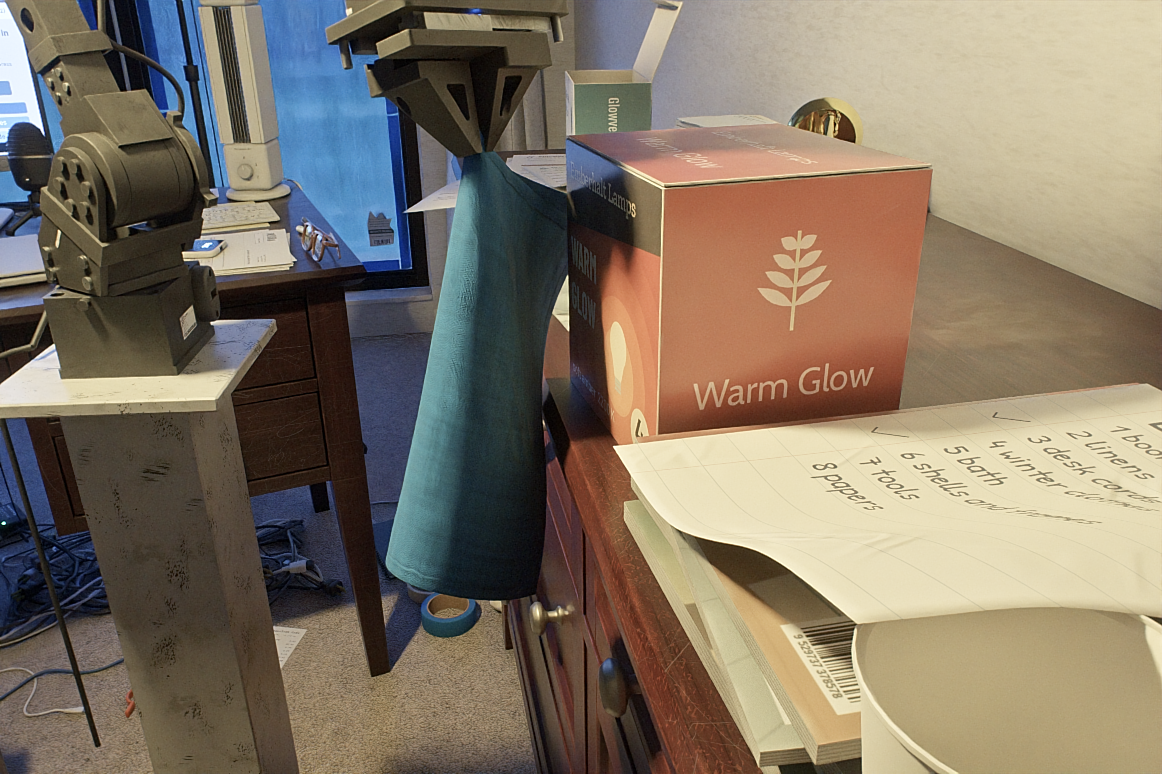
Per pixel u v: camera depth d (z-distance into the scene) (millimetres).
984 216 932
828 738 251
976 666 242
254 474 1396
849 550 254
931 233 910
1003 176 897
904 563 240
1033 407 440
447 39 421
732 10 1566
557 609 957
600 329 505
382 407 2653
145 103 671
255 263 1306
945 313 691
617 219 454
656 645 348
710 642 333
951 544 260
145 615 794
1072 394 454
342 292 1342
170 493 748
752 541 279
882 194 424
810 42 1285
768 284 425
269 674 908
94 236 653
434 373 495
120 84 2814
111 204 643
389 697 1570
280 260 1320
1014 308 700
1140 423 423
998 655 240
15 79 1475
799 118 947
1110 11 746
